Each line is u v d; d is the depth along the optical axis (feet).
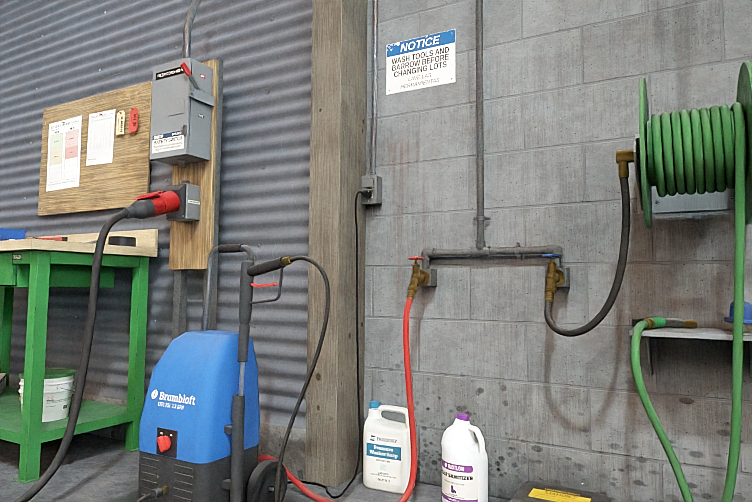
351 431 6.833
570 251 6.012
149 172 8.734
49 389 7.298
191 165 7.718
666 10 5.710
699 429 5.317
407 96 7.132
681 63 5.608
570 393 5.912
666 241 5.565
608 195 5.862
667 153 4.506
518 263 6.281
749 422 5.128
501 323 6.329
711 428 5.270
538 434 6.045
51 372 7.589
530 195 6.267
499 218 6.425
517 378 6.198
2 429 6.904
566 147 6.108
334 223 6.748
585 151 6.007
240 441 5.242
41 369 6.786
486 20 6.672
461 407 6.493
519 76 6.424
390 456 6.360
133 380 7.963
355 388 6.947
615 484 5.640
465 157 6.683
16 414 7.690
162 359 5.692
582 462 5.807
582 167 6.011
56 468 5.876
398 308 6.986
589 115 6.012
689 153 4.437
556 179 6.138
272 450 6.990
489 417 6.323
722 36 5.447
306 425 6.746
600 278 5.844
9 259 7.089
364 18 7.430
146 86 8.861
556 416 5.966
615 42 5.933
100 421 7.455
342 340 6.711
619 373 5.692
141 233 8.355
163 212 7.165
